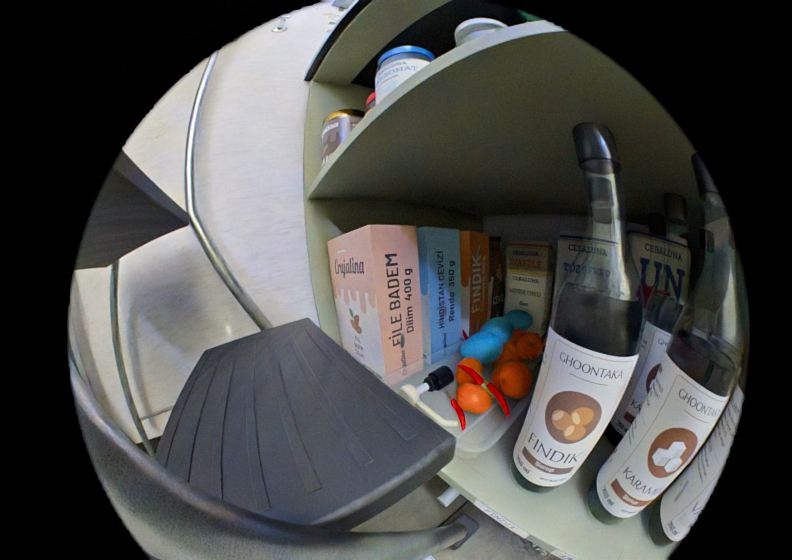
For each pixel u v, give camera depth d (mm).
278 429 111
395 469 88
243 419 115
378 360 344
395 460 94
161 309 201
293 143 274
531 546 148
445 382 320
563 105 61
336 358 201
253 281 331
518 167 219
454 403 288
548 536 98
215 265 234
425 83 75
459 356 442
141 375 172
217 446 85
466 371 299
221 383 156
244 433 102
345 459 94
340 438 107
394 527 214
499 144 163
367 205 418
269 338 269
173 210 110
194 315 260
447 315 405
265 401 137
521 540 162
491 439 230
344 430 112
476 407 246
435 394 329
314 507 66
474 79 64
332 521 62
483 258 438
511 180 279
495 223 658
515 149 167
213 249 223
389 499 82
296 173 310
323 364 192
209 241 213
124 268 106
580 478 142
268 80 136
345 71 189
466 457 211
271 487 71
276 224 327
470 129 140
